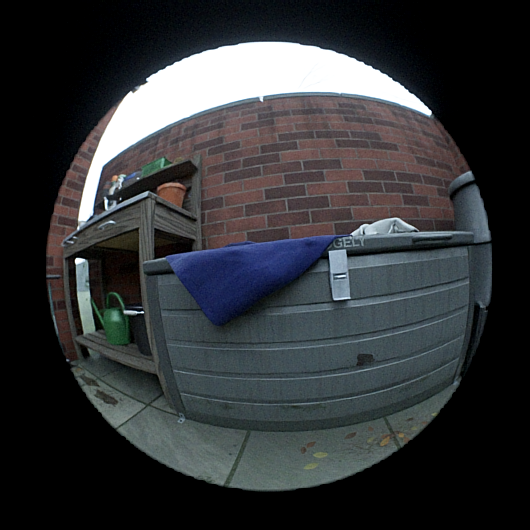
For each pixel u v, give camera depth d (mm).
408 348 419
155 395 641
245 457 346
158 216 667
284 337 472
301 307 472
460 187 483
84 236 671
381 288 439
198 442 394
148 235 593
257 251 452
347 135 924
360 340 444
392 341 428
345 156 927
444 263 406
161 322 527
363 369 443
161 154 1107
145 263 526
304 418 456
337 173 933
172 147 1094
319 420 454
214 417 502
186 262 446
